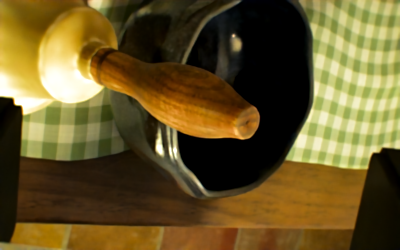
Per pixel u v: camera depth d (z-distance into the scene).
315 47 0.597
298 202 0.627
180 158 0.414
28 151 0.438
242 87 0.508
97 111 0.466
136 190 0.503
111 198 0.490
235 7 0.484
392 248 0.152
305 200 0.633
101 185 0.482
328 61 0.612
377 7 0.644
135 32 0.423
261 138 0.490
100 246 1.704
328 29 0.603
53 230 1.607
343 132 0.648
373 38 0.649
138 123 0.421
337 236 2.345
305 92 0.480
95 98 0.463
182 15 0.405
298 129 0.479
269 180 0.595
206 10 0.404
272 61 0.494
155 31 0.412
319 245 2.289
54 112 0.445
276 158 0.477
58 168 0.457
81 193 0.473
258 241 2.084
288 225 0.625
